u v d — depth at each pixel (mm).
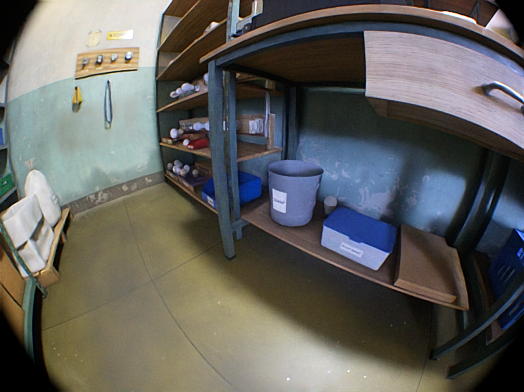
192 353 292
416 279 304
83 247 550
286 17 216
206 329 383
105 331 234
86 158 841
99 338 194
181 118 1493
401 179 584
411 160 531
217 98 441
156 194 1271
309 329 395
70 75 464
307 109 790
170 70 953
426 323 273
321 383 213
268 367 278
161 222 912
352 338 335
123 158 1138
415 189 546
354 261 459
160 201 1161
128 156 1173
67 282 306
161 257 654
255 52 310
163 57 1089
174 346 298
